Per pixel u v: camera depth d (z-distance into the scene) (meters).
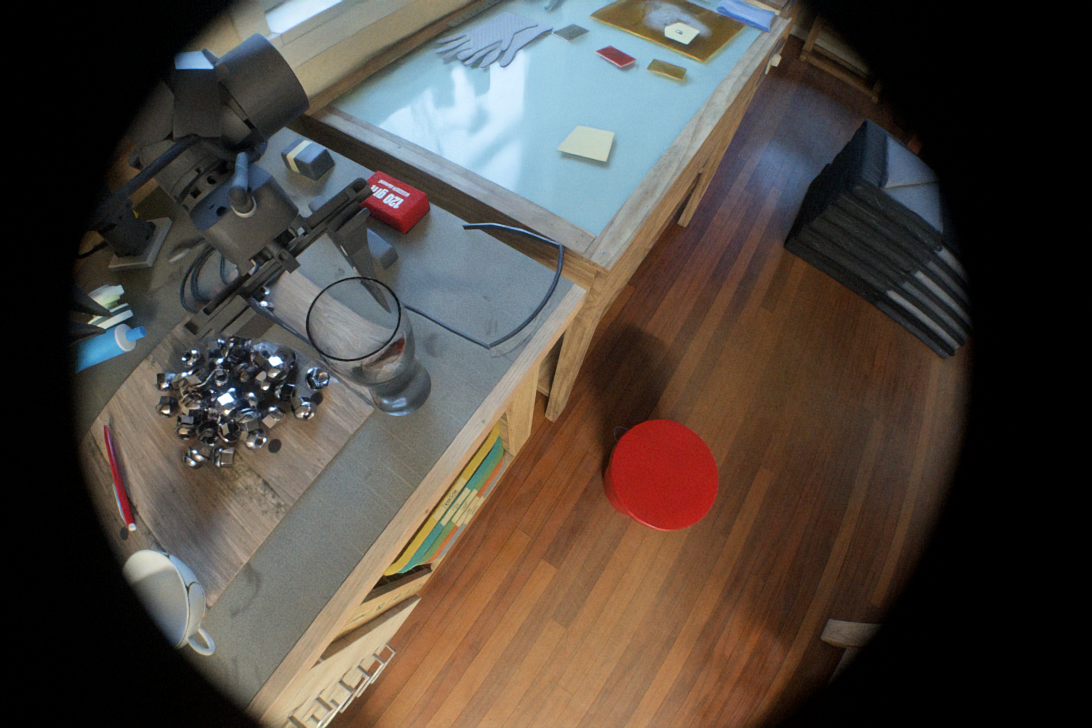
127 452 0.381
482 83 0.733
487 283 0.478
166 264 0.493
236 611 0.325
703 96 0.730
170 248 0.505
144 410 0.402
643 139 0.665
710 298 1.533
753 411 1.340
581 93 0.721
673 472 0.978
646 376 1.393
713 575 1.122
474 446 0.410
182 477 0.373
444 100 0.709
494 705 0.980
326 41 0.679
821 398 1.359
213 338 0.441
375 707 0.968
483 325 0.454
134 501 0.359
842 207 1.337
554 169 0.629
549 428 1.313
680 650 1.037
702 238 1.662
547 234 0.562
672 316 1.497
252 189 0.183
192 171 0.217
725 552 1.150
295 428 0.398
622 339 1.454
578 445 1.290
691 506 0.942
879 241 1.318
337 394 0.414
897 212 1.202
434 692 0.991
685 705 0.971
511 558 1.147
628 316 1.496
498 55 0.764
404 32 0.824
